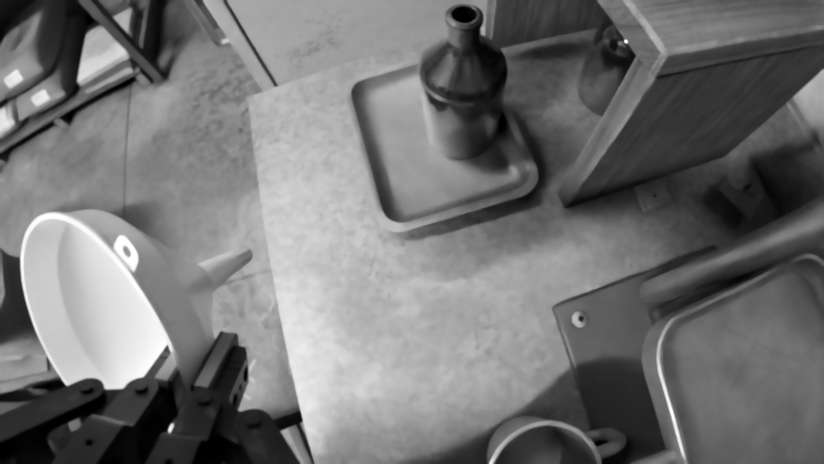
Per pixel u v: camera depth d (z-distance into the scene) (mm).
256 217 1391
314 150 457
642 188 394
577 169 341
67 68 1546
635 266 374
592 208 398
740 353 217
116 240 128
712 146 344
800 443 189
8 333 839
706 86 219
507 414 349
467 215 412
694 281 263
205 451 99
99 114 1685
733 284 237
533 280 384
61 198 1562
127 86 1711
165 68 1703
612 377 335
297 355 389
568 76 449
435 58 319
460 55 304
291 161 456
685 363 222
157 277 132
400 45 790
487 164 422
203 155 1506
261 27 648
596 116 429
